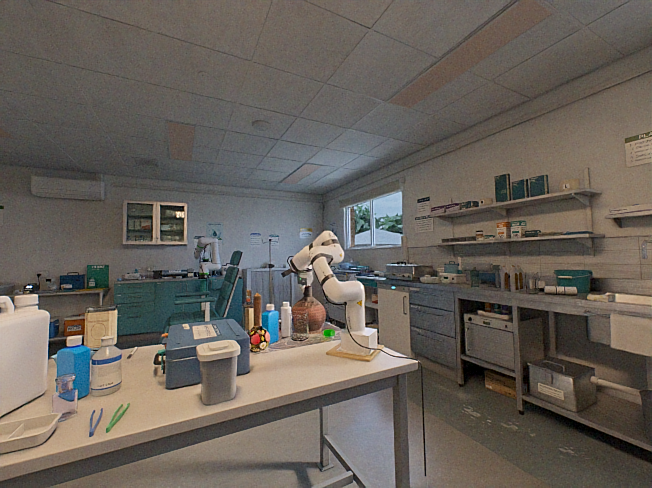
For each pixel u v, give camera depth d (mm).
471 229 3070
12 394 738
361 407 2217
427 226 3608
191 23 1671
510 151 2712
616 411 1835
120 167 4232
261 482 1494
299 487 1457
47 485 605
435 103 2602
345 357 1096
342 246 5514
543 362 2034
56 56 1919
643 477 1481
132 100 2463
